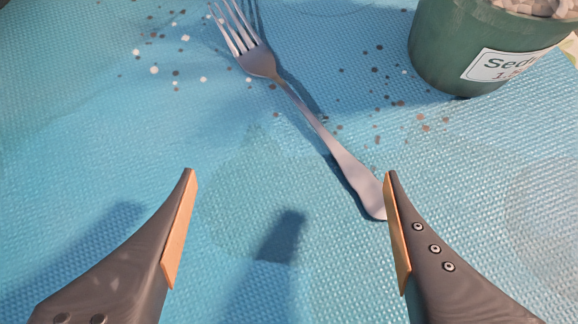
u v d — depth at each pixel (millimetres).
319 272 213
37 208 224
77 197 226
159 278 151
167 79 256
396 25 275
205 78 256
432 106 252
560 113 251
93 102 249
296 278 212
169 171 233
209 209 225
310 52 266
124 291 141
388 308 207
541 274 214
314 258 216
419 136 244
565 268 216
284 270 213
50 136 240
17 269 211
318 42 269
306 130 245
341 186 231
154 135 242
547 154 241
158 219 167
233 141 241
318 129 238
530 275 214
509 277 214
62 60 261
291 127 245
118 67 259
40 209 223
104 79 256
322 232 221
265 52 262
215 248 217
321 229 222
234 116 247
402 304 208
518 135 245
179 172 233
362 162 237
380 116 249
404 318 205
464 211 227
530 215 226
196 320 203
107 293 140
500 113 251
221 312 205
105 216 223
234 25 273
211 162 236
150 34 268
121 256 153
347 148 240
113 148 238
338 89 256
